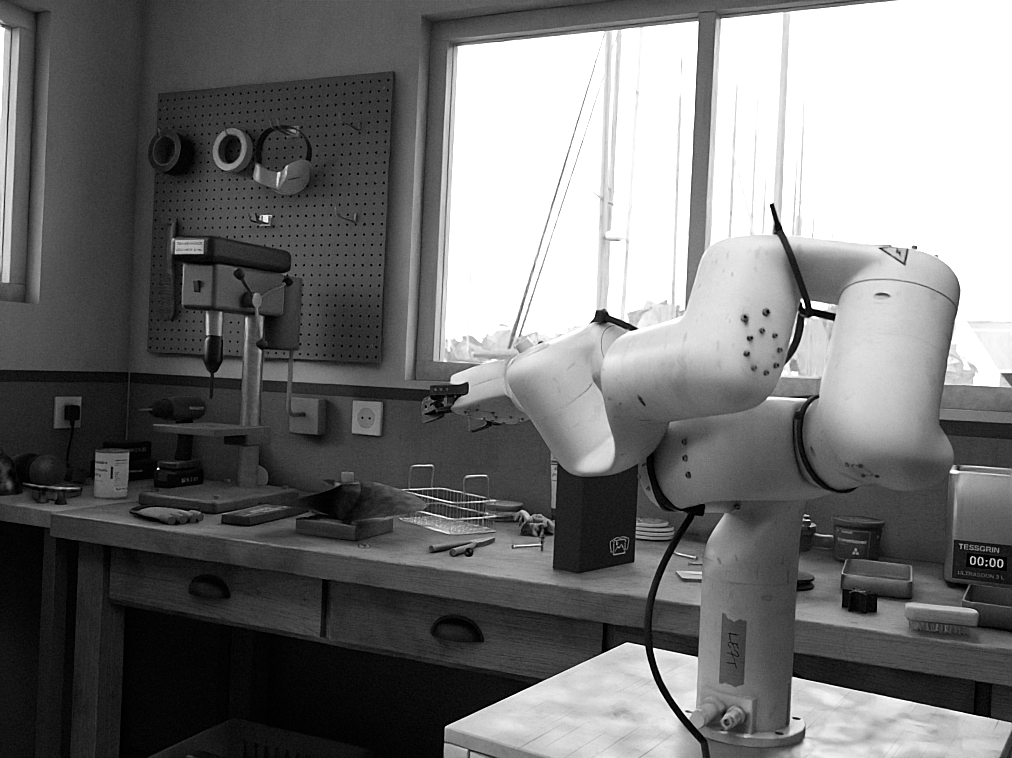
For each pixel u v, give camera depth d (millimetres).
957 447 1943
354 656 2516
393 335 2480
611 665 1217
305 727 2575
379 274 2470
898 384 699
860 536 1880
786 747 972
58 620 2116
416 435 2448
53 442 2620
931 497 1961
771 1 2152
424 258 2502
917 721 1064
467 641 1697
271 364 2635
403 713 2454
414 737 2441
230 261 2212
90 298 2710
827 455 829
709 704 981
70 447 2671
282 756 2347
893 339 711
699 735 933
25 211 2570
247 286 2220
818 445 838
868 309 729
